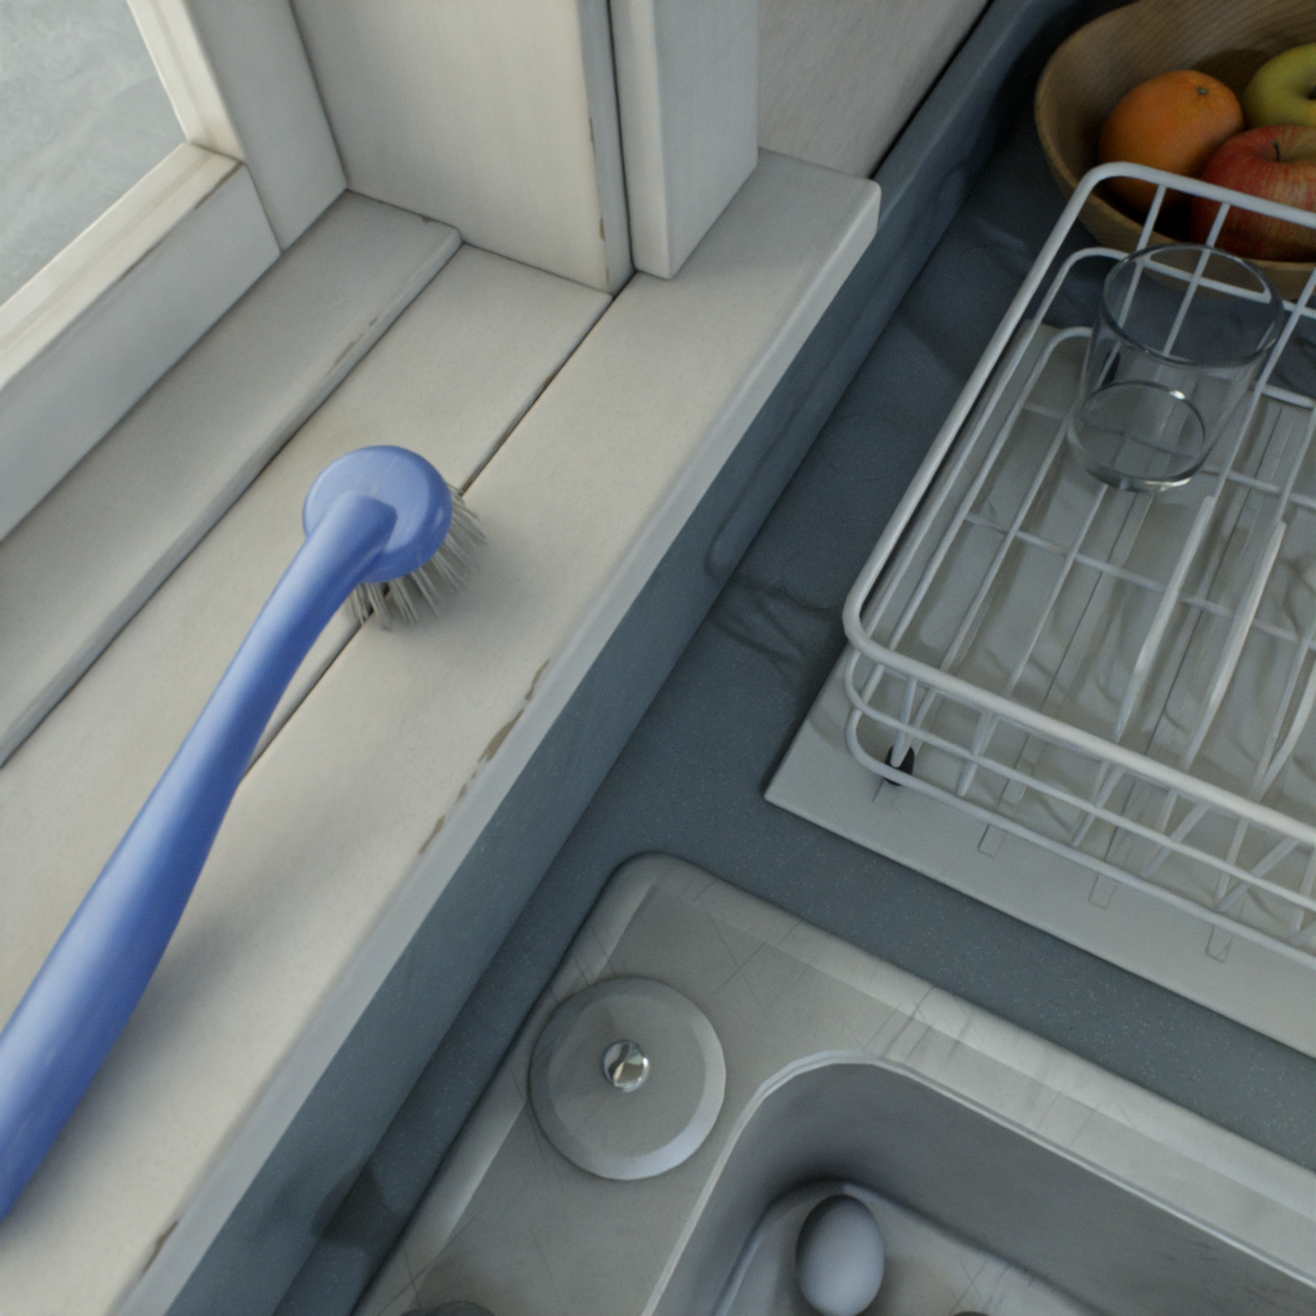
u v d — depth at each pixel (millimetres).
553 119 388
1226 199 589
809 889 558
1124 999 526
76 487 397
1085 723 587
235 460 400
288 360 421
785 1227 665
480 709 355
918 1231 661
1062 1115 502
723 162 438
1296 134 663
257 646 325
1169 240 637
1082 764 576
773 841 571
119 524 389
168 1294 296
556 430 407
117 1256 286
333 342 425
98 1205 291
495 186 425
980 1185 578
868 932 547
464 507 370
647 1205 492
